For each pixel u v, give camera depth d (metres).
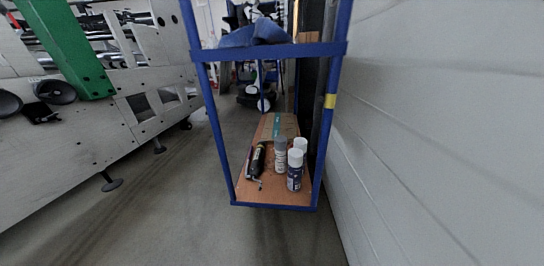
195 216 0.720
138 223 0.701
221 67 2.858
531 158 0.139
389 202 0.323
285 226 0.659
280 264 0.540
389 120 0.324
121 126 0.921
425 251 0.241
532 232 0.138
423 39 0.246
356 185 0.468
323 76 0.821
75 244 0.630
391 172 0.319
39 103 0.605
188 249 0.595
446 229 0.214
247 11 1.473
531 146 0.139
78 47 0.675
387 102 0.330
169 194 0.846
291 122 1.189
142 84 1.052
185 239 0.629
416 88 0.259
